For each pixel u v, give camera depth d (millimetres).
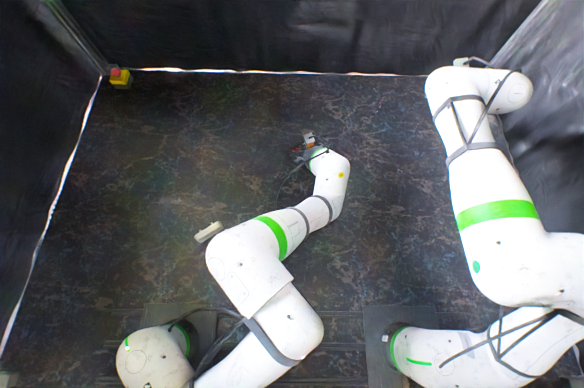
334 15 1110
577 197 938
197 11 1097
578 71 943
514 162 1204
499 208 472
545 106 1065
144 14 1113
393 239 1069
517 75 645
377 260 1038
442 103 626
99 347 911
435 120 656
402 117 1292
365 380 874
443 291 1000
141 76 1355
